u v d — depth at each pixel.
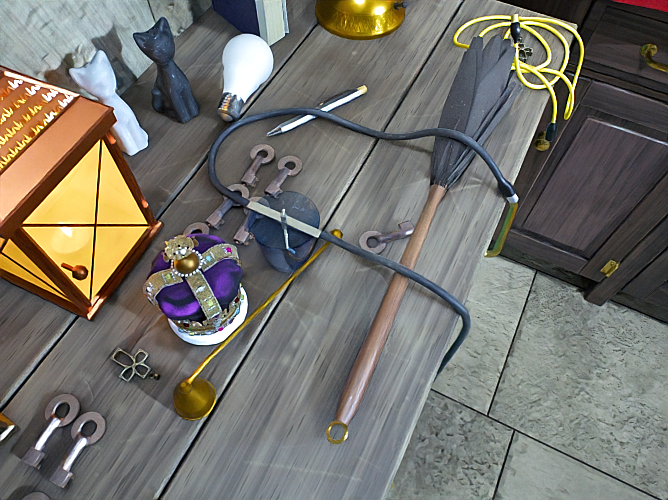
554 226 1.248
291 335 0.468
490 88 0.546
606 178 1.068
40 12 0.482
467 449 1.216
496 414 1.258
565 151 1.069
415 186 0.556
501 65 0.555
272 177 0.560
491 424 1.246
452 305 0.471
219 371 0.450
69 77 0.542
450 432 1.235
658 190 1.028
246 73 0.584
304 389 0.443
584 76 0.920
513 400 1.276
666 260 1.163
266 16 0.632
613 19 0.815
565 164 1.088
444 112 0.551
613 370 1.317
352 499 0.400
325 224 0.533
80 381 0.444
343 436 0.413
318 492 0.402
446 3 0.719
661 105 0.890
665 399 1.281
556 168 1.109
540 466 1.199
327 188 0.553
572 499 1.164
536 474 1.190
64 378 0.446
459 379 1.301
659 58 0.829
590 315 1.394
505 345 1.348
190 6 0.673
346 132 0.594
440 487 1.174
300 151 0.579
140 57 0.627
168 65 0.545
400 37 0.681
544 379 1.303
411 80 0.641
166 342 0.463
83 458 0.413
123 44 0.593
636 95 0.898
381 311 0.457
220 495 0.401
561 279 1.455
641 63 0.848
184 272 0.397
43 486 0.402
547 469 1.196
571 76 0.925
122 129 0.544
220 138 0.578
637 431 1.241
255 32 0.651
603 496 1.168
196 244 0.390
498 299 1.415
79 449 0.409
